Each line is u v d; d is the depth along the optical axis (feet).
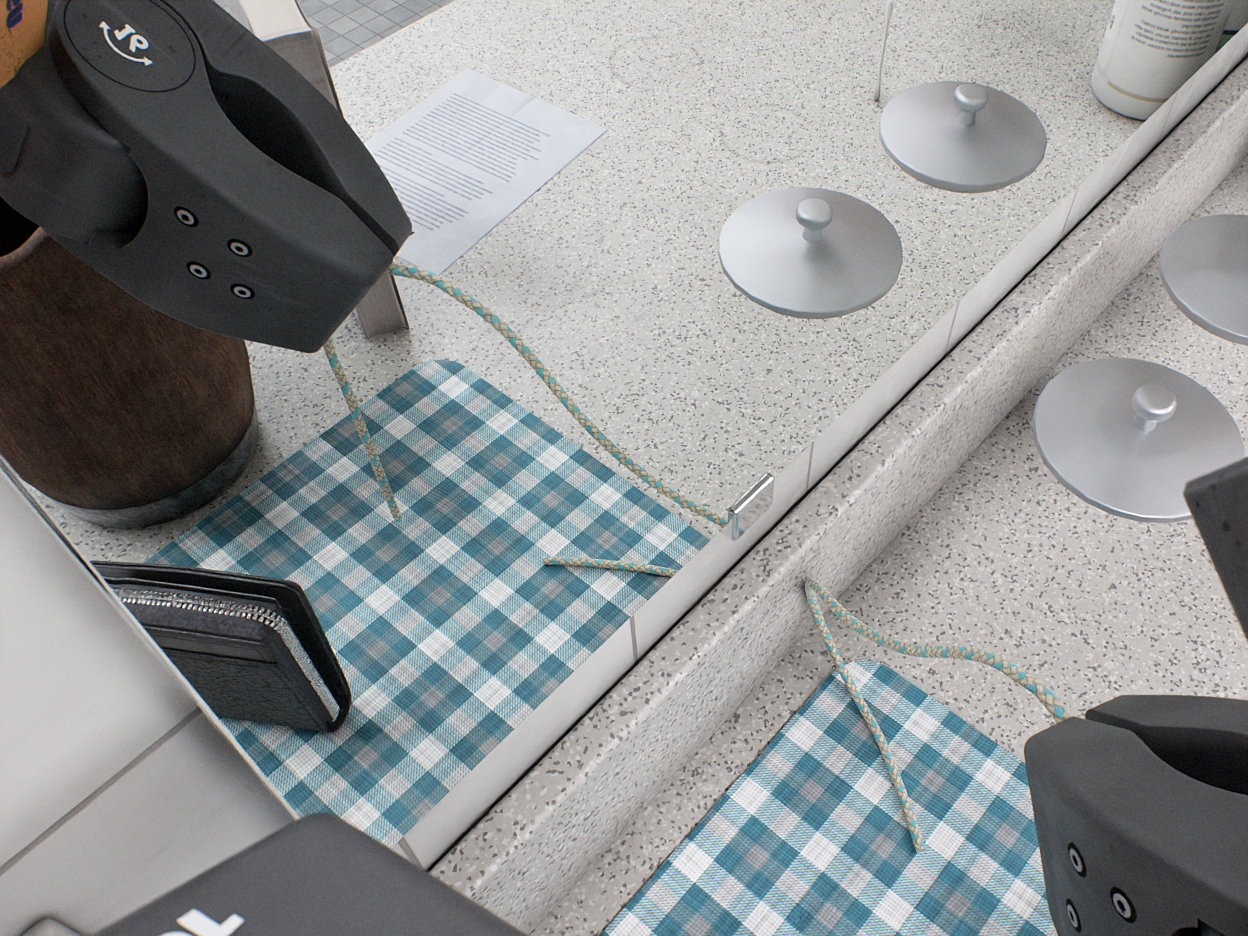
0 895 0.756
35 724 0.696
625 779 1.477
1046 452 1.578
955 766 1.680
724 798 1.640
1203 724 0.892
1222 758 0.887
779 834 1.611
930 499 1.970
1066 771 0.885
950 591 1.863
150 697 0.765
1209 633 1.833
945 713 1.729
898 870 1.587
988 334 1.793
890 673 1.766
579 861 1.516
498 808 1.321
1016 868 1.594
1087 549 1.920
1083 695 1.761
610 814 1.509
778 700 1.739
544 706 1.301
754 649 1.617
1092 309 2.157
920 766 1.678
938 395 1.715
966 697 1.752
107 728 0.749
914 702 1.738
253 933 0.404
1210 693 1.770
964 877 1.585
